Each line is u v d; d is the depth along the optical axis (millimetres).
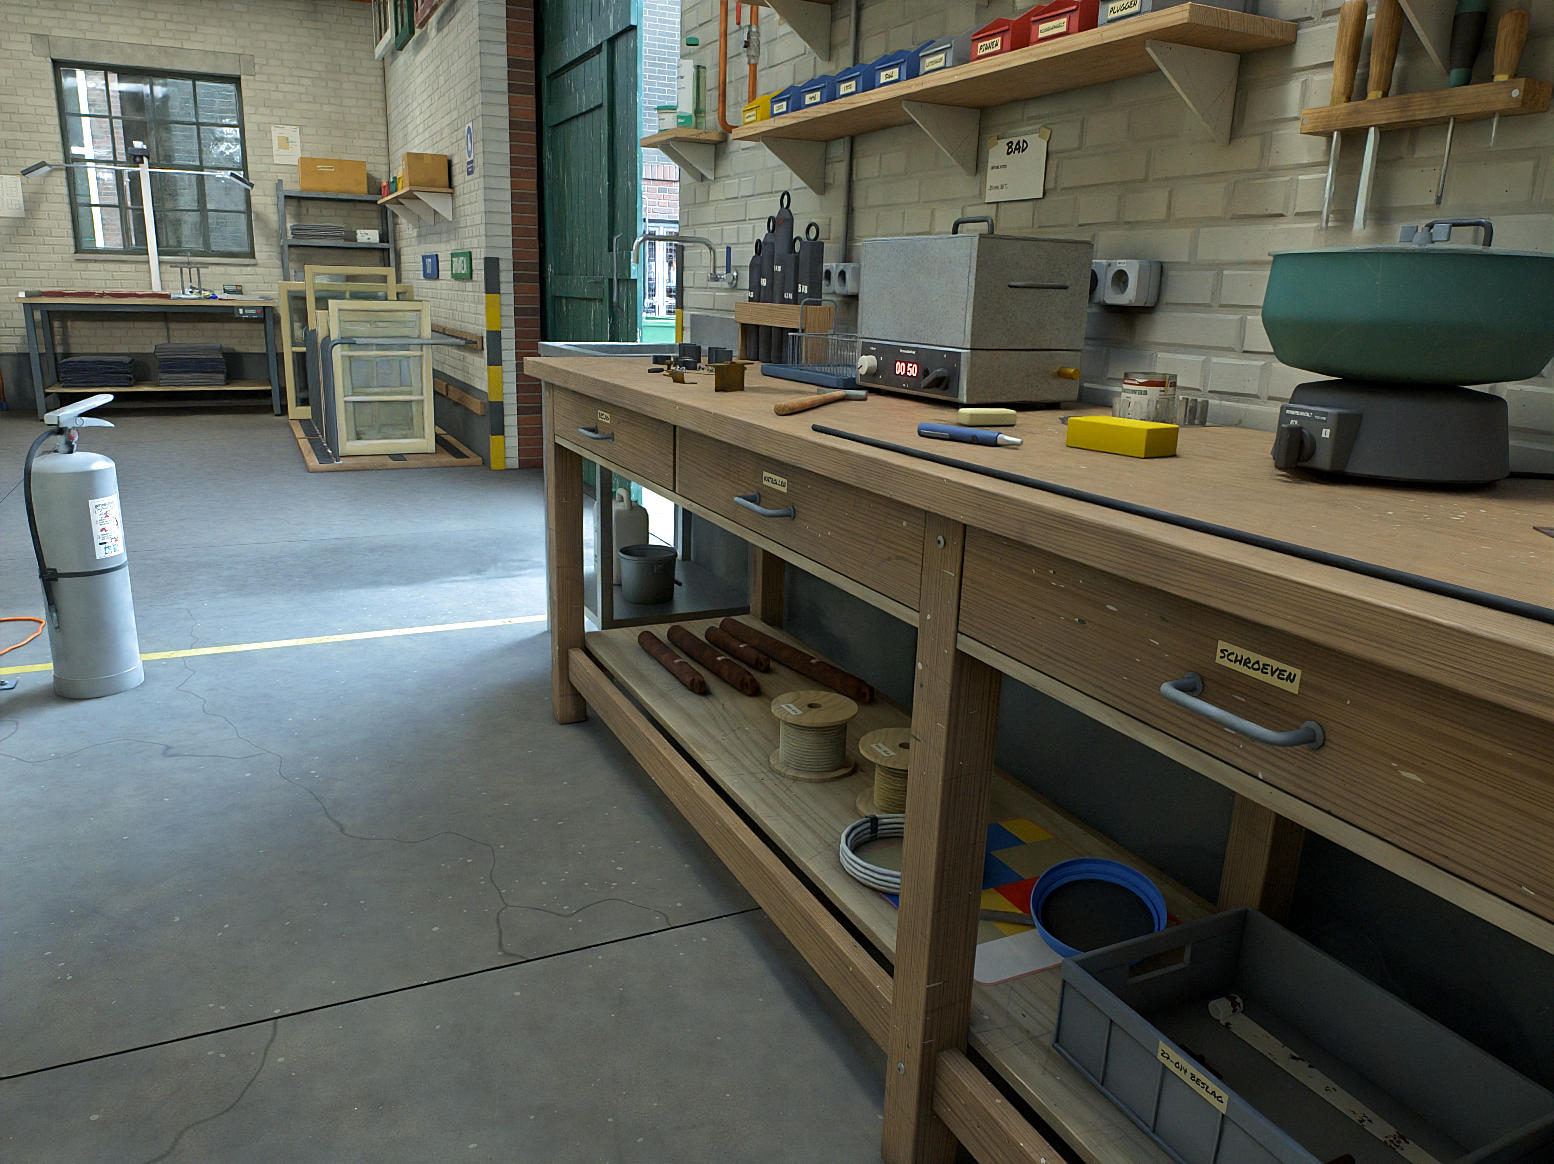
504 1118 1454
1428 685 689
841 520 1358
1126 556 862
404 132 8379
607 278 5312
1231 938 1378
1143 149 1729
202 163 8808
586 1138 1424
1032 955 1472
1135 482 1079
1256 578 751
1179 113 1659
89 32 8147
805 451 1338
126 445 6949
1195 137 1637
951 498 1069
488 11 5819
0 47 7946
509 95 5970
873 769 2035
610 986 1737
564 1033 1624
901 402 1794
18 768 2420
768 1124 1459
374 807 2299
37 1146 1376
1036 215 1974
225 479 5899
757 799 1901
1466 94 1220
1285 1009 1337
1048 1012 1356
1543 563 786
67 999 1658
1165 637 888
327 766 2484
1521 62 1213
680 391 1863
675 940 1866
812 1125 1460
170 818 2223
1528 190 1221
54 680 2846
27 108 8105
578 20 5465
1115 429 1264
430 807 2308
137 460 6410
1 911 1879
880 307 1862
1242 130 1560
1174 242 1690
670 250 10791
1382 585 708
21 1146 1374
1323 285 1068
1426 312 1010
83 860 2052
